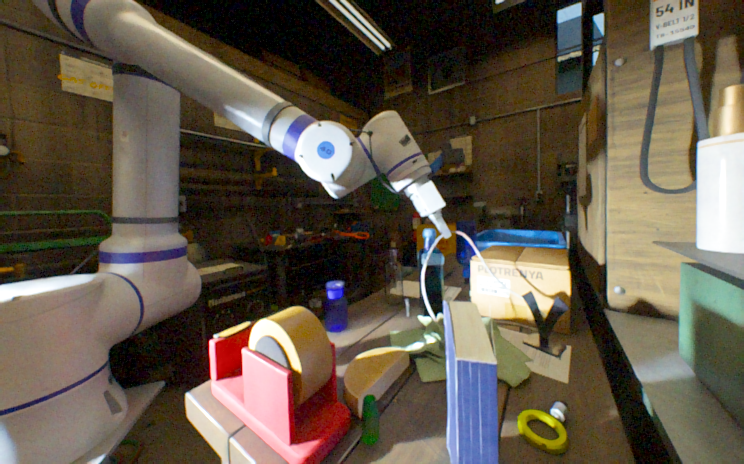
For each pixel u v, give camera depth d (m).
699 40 0.464
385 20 3.735
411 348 0.480
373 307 0.705
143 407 0.509
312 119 0.437
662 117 0.494
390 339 0.533
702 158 0.322
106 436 0.442
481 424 0.178
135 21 0.422
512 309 0.593
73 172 1.496
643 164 0.440
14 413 0.369
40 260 1.396
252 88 0.426
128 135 0.549
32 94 1.377
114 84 0.550
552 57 2.579
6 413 0.365
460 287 0.852
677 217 0.489
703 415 0.281
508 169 2.902
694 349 0.337
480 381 0.177
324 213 3.177
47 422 0.389
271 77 2.558
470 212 3.167
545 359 0.450
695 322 0.334
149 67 0.434
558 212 2.654
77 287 0.425
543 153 2.706
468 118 3.128
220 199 2.166
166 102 0.588
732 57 0.444
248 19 4.406
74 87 1.498
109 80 1.618
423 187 0.511
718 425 0.268
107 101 1.612
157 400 1.491
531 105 2.746
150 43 0.416
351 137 0.393
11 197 1.321
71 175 1.488
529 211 2.803
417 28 3.454
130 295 0.515
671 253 0.496
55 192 1.439
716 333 0.293
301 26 4.613
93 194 1.561
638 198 0.519
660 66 0.427
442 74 3.292
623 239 0.534
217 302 1.360
